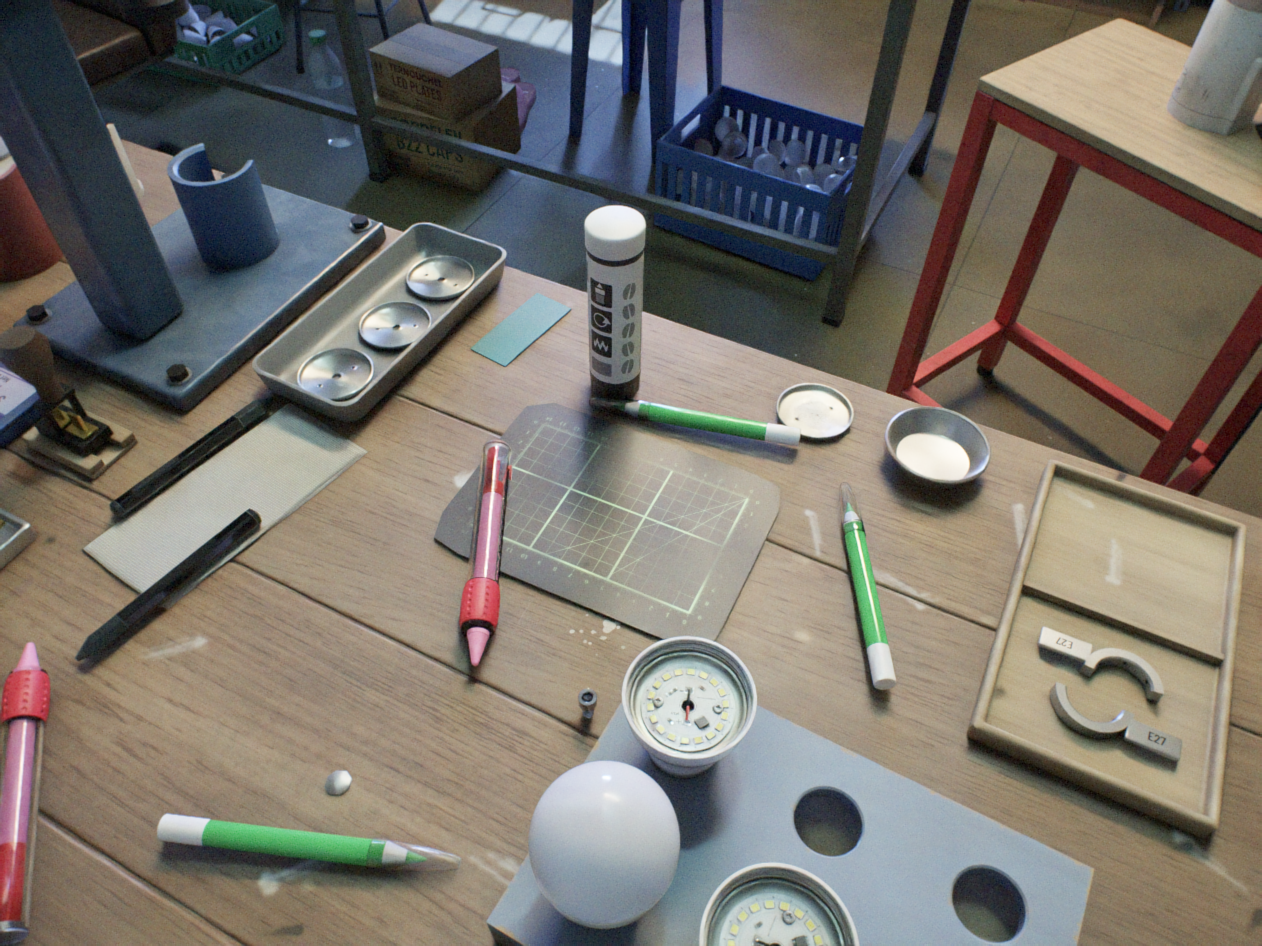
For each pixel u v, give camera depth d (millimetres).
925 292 1467
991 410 1778
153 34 1778
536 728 469
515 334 662
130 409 613
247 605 515
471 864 425
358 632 505
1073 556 535
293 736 465
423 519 555
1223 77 1088
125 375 614
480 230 2144
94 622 507
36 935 403
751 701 398
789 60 2711
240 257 681
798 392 627
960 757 461
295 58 2694
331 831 434
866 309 1971
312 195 2232
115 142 733
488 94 2180
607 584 523
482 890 418
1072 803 446
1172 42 1294
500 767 456
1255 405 1416
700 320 1942
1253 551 545
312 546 542
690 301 1982
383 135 2234
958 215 1352
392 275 698
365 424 606
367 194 2237
